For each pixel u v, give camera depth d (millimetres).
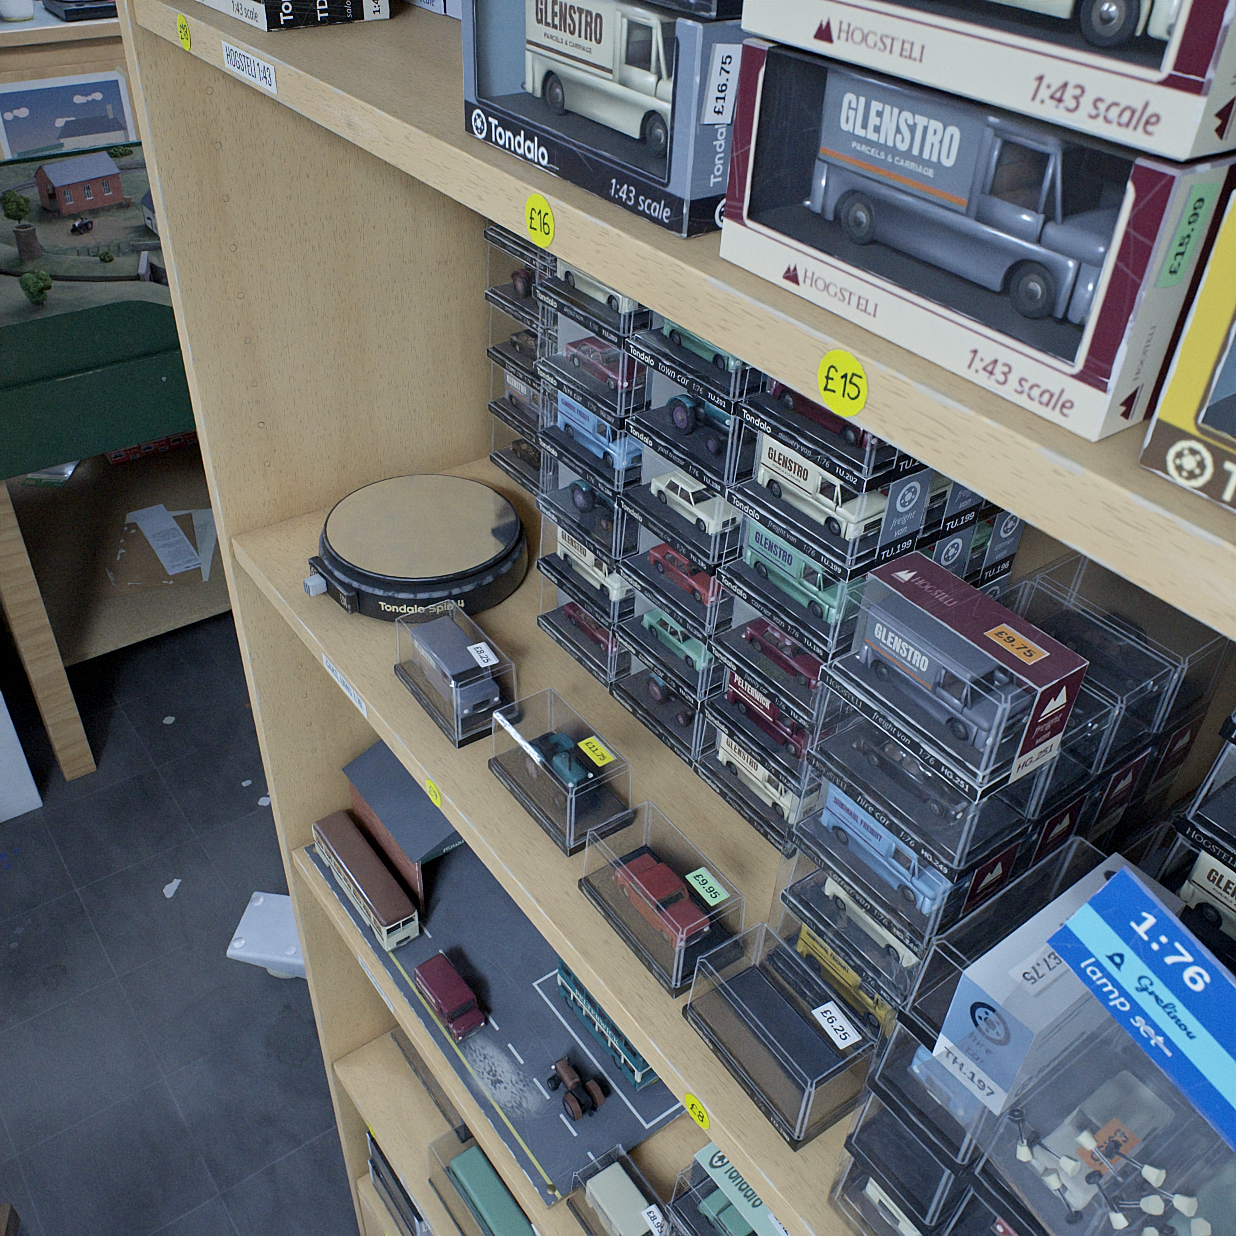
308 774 1030
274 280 774
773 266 320
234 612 910
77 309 1812
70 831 2199
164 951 1997
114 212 2472
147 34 652
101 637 2349
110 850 2167
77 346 1837
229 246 744
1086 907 271
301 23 560
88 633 2357
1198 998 253
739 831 649
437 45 544
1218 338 226
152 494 2780
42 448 1872
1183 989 256
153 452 2926
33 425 1844
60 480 2807
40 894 2079
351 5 570
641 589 663
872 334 300
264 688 950
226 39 548
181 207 713
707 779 675
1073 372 255
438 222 826
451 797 660
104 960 1976
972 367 277
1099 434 256
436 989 915
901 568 452
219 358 780
